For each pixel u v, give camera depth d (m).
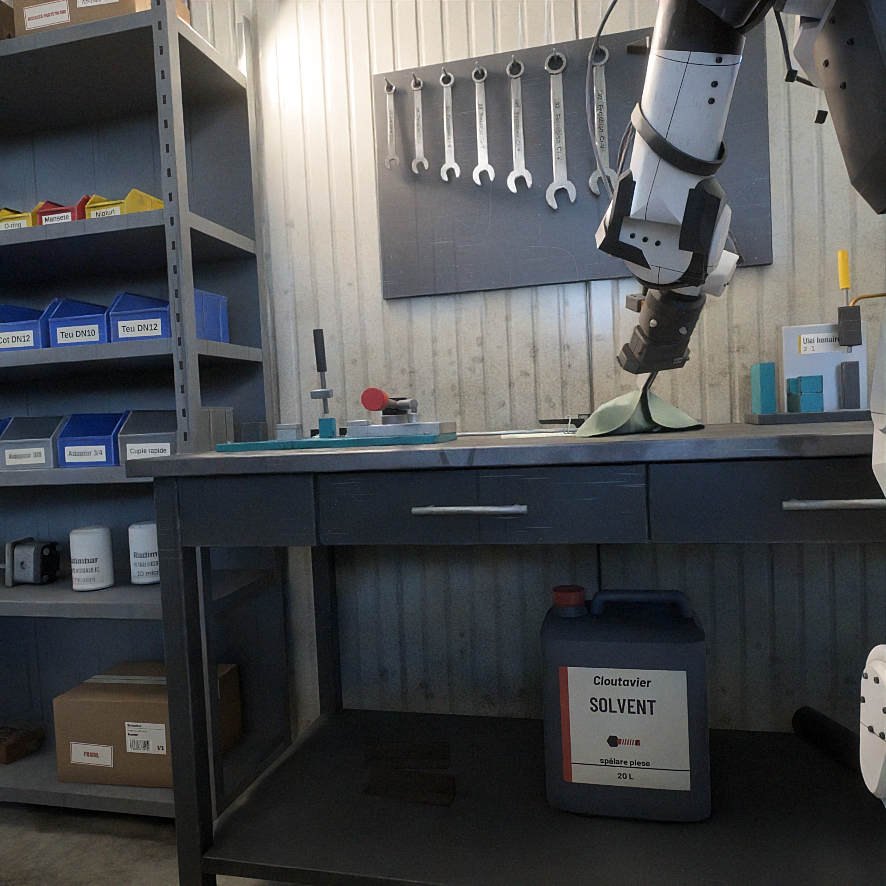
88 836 1.662
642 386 1.263
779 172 1.579
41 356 1.604
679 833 1.225
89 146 1.949
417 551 1.822
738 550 1.638
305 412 1.877
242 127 1.839
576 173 1.670
